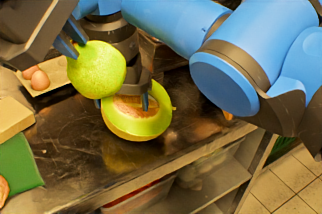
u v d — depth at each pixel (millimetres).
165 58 766
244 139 1081
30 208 504
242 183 1091
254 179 1136
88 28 454
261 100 253
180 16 331
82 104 716
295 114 251
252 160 1079
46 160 583
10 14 234
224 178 1080
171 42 350
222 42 258
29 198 518
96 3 412
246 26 260
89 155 605
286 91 242
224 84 265
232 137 728
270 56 253
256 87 248
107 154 612
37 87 697
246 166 1115
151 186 964
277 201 1616
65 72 763
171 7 342
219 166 1119
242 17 268
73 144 621
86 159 596
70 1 282
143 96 577
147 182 620
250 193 1641
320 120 232
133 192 940
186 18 328
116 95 630
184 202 991
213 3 334
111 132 658
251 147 1064
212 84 281
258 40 253
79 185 550
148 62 766
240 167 1125
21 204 507
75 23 317
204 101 771
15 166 563
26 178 546
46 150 602
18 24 244
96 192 545
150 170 601
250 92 249
